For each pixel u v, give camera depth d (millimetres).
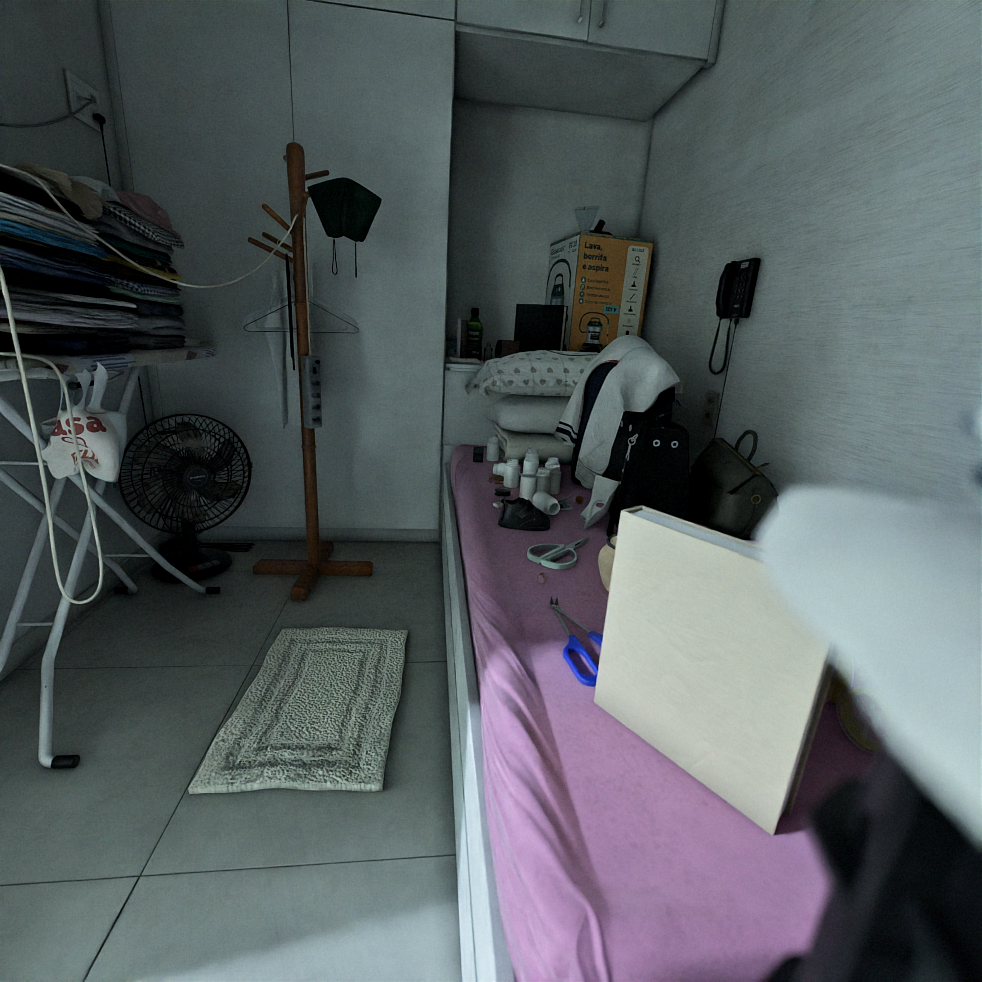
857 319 1254
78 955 785
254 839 977
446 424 2235
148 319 1408
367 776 1110
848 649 69
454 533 1444
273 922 844
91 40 1643
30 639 1439
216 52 1742
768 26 1620
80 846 944
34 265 1024
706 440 1923
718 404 1849
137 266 1263
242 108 1797
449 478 1984
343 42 1774
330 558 2170
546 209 2532
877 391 1193
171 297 1538
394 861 953
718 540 530
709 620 523
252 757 1148
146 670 1419
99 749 1154
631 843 485
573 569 1056
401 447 2222
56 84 1497
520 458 1878
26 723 1213
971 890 85
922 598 65
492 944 476
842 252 1305
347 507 2275
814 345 1393
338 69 1795
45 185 1108
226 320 1993
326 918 855
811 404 1399
